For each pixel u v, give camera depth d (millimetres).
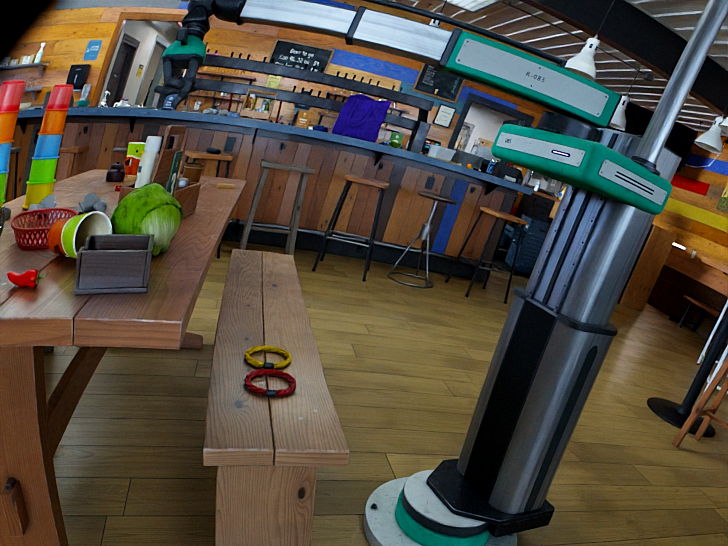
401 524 1485
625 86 6364
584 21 3494
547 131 975
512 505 1566
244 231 3202
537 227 5990
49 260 518
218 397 946
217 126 2787
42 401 587
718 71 4380
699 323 7701
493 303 4423
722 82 4490
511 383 1454
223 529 1057
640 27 3732
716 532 2384
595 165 914
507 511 1573
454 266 4428
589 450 2584
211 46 3719
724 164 7166
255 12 590
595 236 1225
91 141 2158
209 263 815
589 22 3518
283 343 1269
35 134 1740
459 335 3326
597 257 1243
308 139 3302
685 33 3860
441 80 5684
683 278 7918
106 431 1260
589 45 3066
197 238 852
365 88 3675
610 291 1324
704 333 7632
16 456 568
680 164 7199
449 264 4735
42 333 409
